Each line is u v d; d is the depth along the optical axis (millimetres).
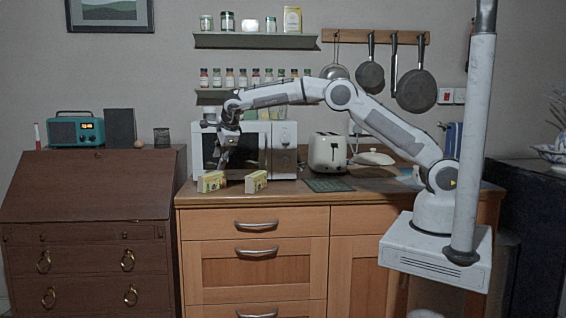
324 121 1878
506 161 1858
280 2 1744
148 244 1425
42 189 1427
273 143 1439
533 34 1894
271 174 1494
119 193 1443
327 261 1365
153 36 1719
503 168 1830
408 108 1858
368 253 1376
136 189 1458
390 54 1843
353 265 1388
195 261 1315
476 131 769
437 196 964
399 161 1940
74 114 1754
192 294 1340
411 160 978
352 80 1851
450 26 1844
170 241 1430
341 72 1738
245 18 1743
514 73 1926
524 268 1687
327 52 1811
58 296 1431
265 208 1301
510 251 1577
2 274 1874
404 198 1324
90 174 1481
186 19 1719
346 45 1813
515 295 1746
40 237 1357
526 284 1674
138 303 1469
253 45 1727
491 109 1953
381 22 1808
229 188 1370
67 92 1731
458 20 1842
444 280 853
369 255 1378
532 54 1915
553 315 1523
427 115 1925
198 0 1707
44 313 1441
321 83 990
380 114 965
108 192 1442
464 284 827
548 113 1990
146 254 1432
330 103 982
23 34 1662
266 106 1042
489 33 728
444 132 1953
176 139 1824
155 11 1698
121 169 1505
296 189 1358
